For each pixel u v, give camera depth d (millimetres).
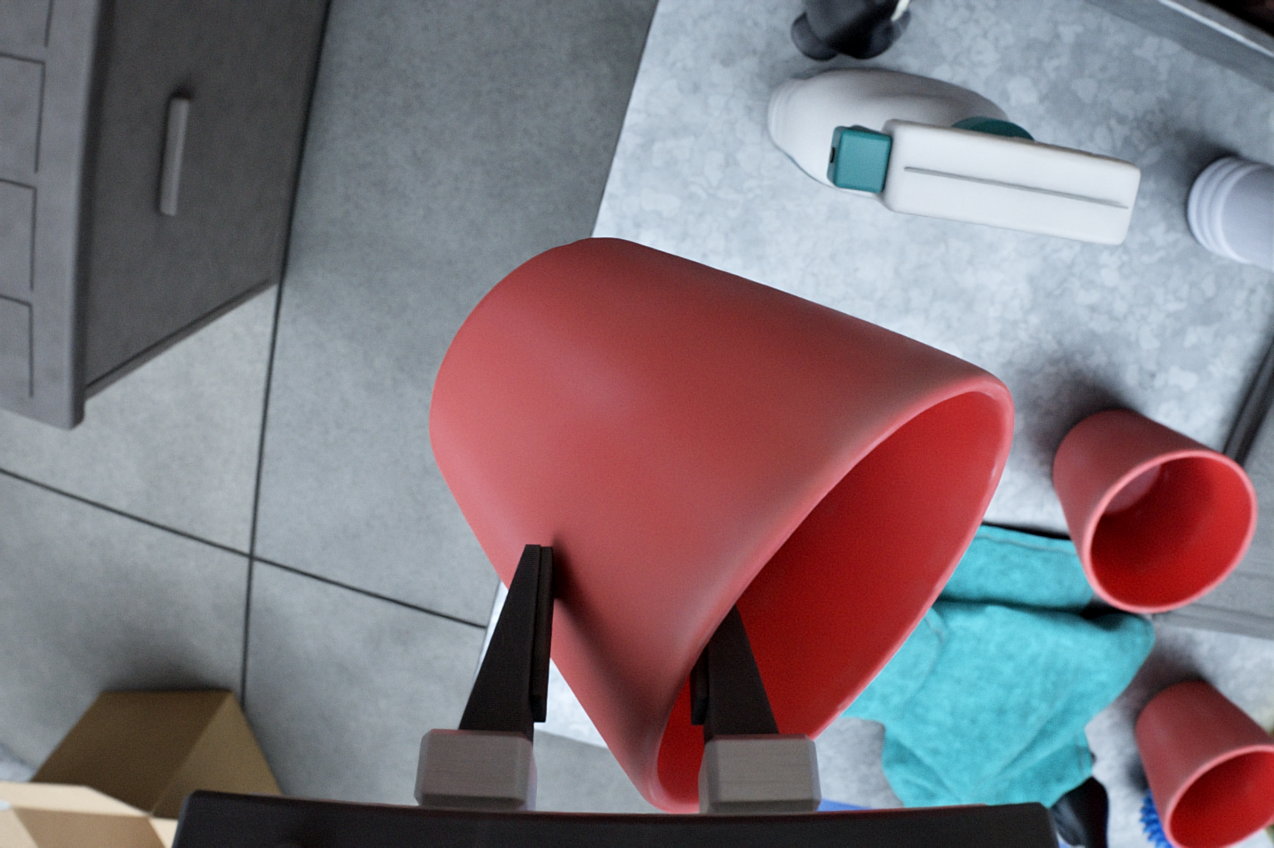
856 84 344
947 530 202
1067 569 546
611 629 138
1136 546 506
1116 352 502
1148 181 460
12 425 1570
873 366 140
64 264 795
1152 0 363
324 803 101
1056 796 602
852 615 213
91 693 1842
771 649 213
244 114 1088
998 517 552
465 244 1368
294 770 1871
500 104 1278
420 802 116
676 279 174
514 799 115
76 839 1650
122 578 1694
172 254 1016
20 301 815
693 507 131
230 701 1769
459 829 98
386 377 1469
